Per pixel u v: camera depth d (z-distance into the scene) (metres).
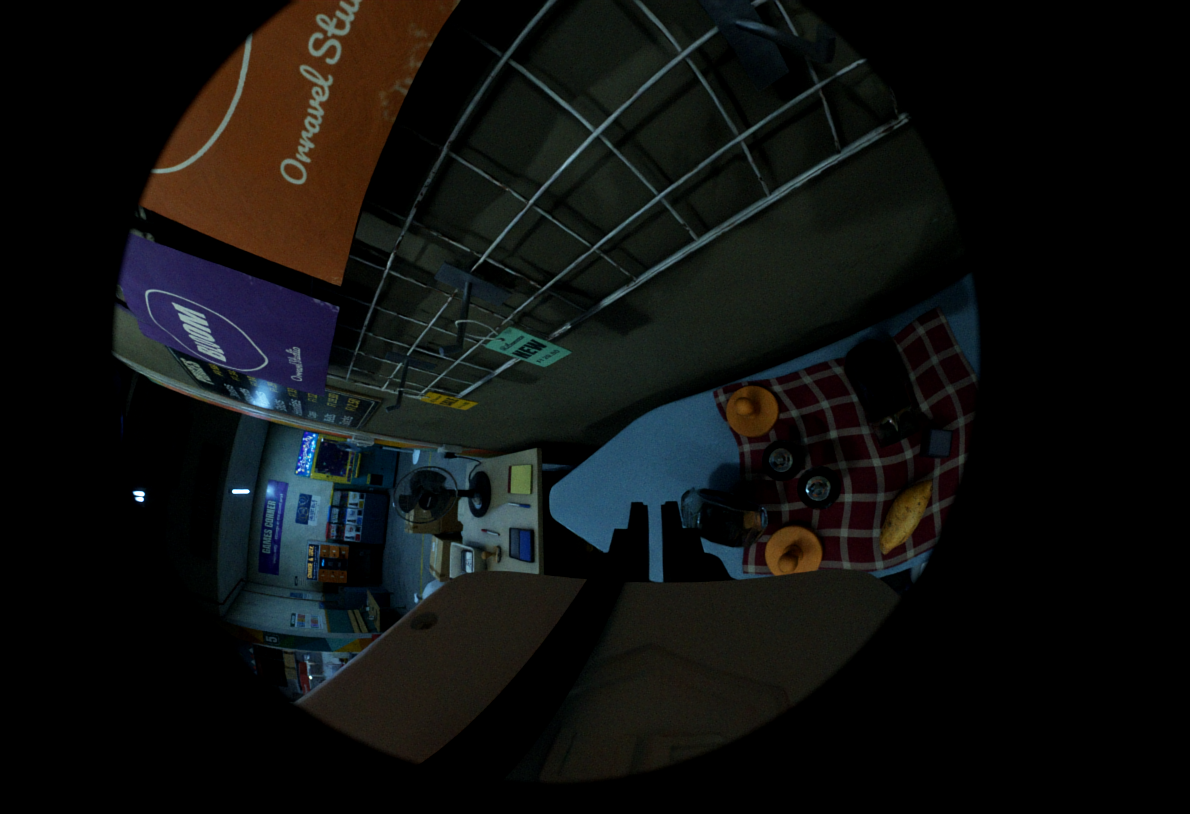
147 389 0.596
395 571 4.203
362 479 4.982
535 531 0.918
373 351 0.466
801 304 0.366
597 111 0.173
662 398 0.716
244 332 0.257
